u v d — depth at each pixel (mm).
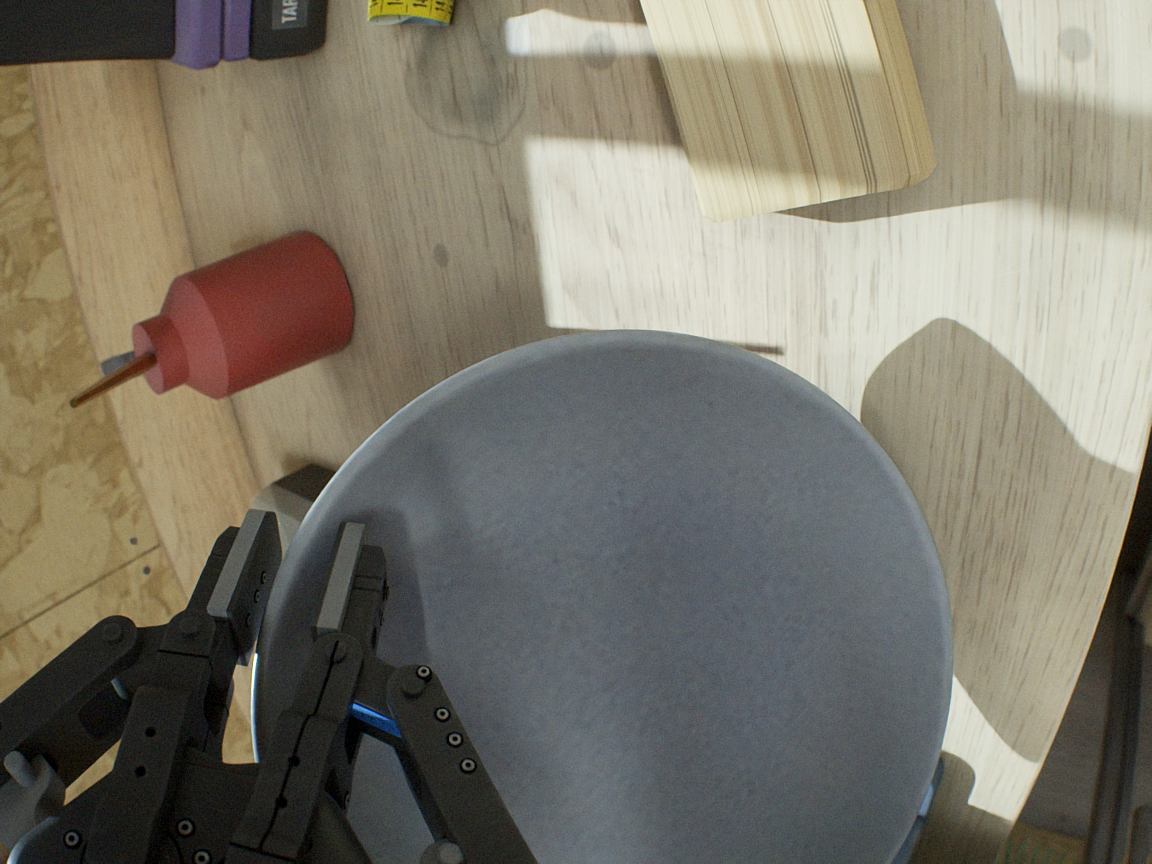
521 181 295
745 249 247
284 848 106
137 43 266
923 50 182
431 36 291
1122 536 197
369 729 152
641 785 226
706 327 270
